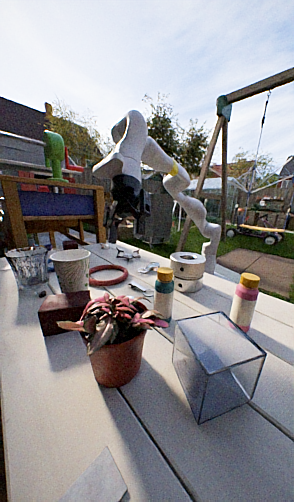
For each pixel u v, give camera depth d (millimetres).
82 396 193
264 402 197
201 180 2118
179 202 763
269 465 149
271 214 6333
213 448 158
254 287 279
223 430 171
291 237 4226
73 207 852
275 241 3153
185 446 158
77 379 211
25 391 195
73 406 183
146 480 137
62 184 748
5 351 243
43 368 222
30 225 989
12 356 236
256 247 3143
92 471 139
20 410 178
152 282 477
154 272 546
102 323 176
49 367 224
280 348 275
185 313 349
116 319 194
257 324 329
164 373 225
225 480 140
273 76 1728
